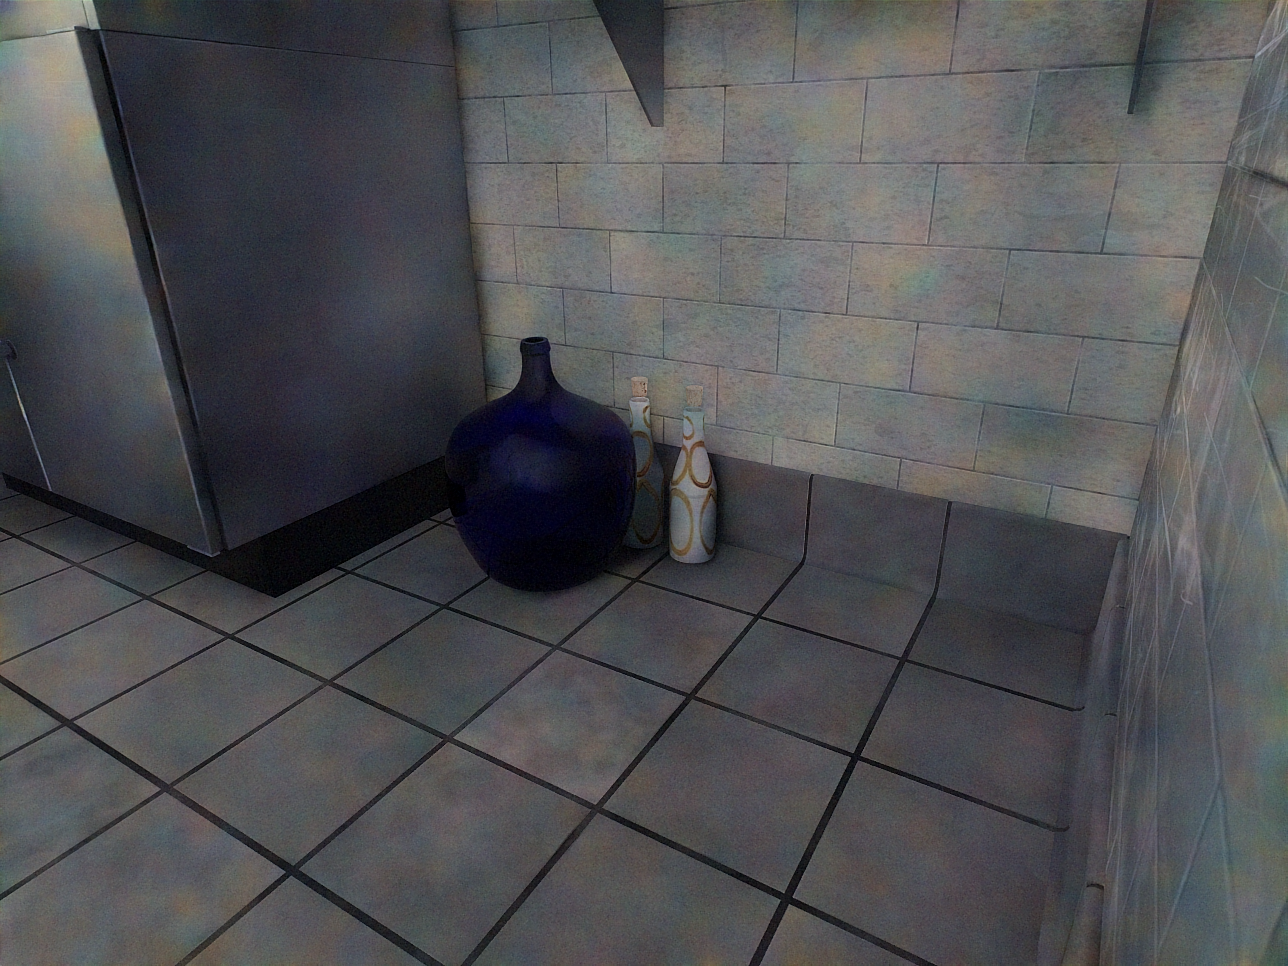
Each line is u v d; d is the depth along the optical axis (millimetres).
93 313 1016
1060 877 721
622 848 763
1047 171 939
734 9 1058
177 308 977
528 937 678
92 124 874
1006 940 671
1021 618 1120
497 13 1243
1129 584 875
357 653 1061
